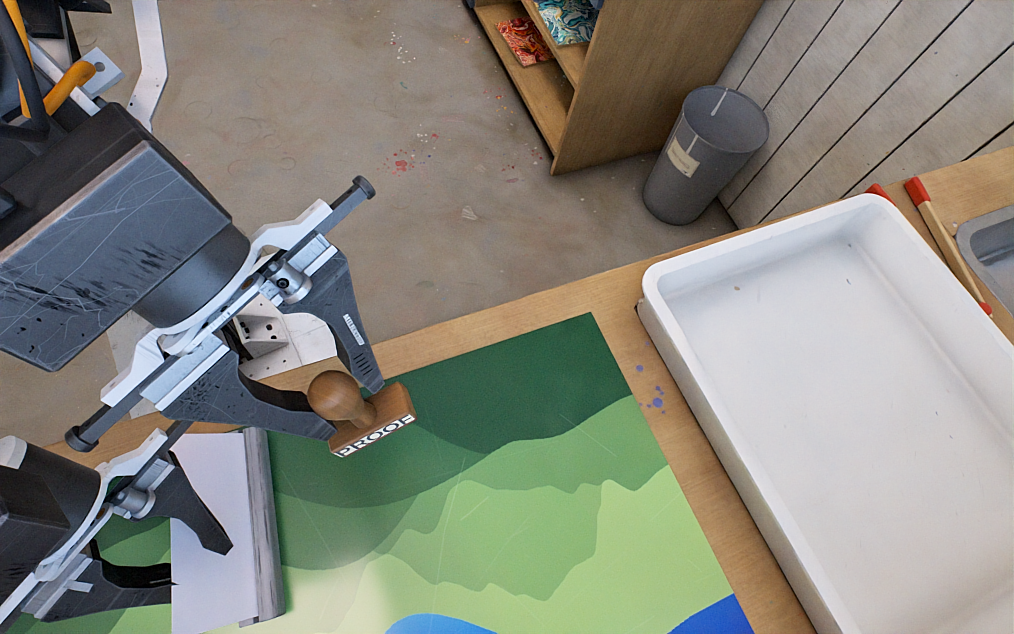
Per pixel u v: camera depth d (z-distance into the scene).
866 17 1.249
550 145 1.778
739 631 0.463
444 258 1.641
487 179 1.798
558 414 0.529
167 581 0.369
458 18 2.142
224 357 0.249
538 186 1.811
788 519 0.447
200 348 0.244
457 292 1.595
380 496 0.476
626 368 0.561
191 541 0.390
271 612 0.402
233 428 0.487
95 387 1.351
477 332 0.559
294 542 0.452
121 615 0.415
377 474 0.484
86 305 0.145
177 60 1.864
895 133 1.263
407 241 1.652
